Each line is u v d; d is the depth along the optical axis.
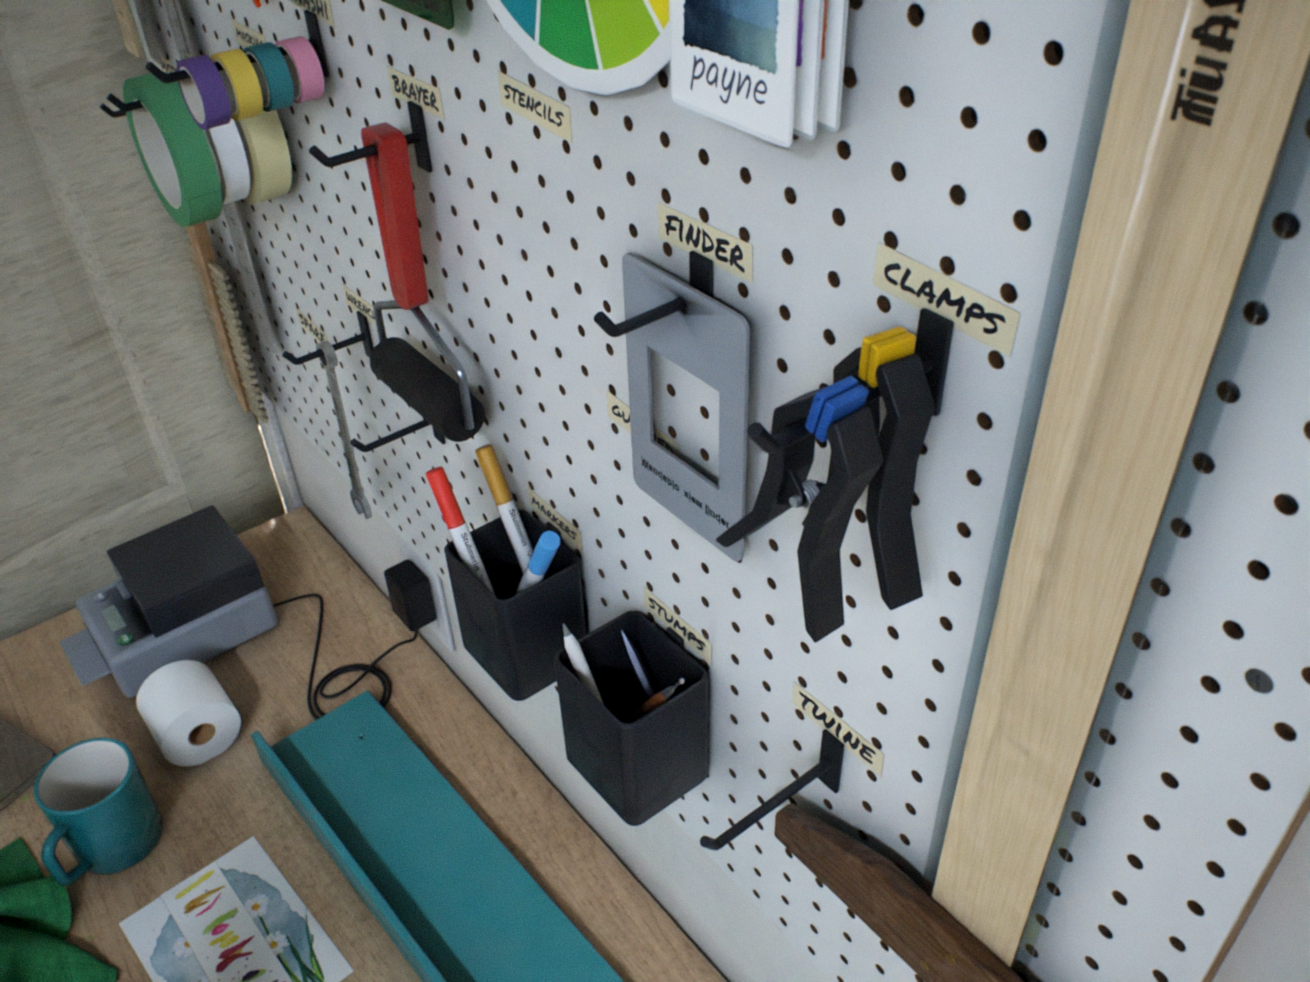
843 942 0.658
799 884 0.672
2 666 1.200
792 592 0.542
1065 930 0.481
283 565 1.313
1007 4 0.320
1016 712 0.428
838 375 0.399
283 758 1.071
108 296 1.204
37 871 1.001
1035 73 0.322
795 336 0.459
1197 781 0.386
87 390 1.238
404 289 0.687
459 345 0.741
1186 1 0.267
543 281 0.611
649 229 0.510
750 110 0.376
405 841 0.997
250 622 1.201
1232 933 0.416
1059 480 0.362
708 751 0.698
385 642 1.211
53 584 1.318
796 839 0.600
